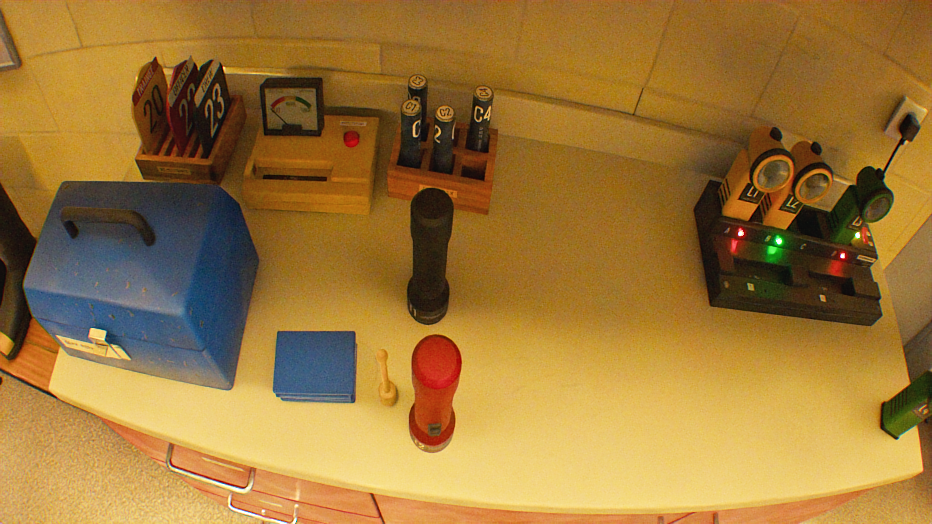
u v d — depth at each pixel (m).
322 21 0.685
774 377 0.644
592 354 0.643
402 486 0.546
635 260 0.718
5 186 1.024
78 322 0.470
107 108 0.814
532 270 0.694
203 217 0.509
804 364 0.658
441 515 0.729
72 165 0.947
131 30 0.680
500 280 0.682
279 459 0.543
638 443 0.590
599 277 0.699
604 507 0.551
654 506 0.553
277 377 0.559
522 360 0.631
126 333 0.475
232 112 0.729
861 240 0.708
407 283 0.668
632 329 0.665
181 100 0.654
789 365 0.655
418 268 0.569
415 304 0.618
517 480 0.560
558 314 0.666
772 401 0.626
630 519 0.694
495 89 0.755
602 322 0.666
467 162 0.722
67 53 0.701
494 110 0.770
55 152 0.912
